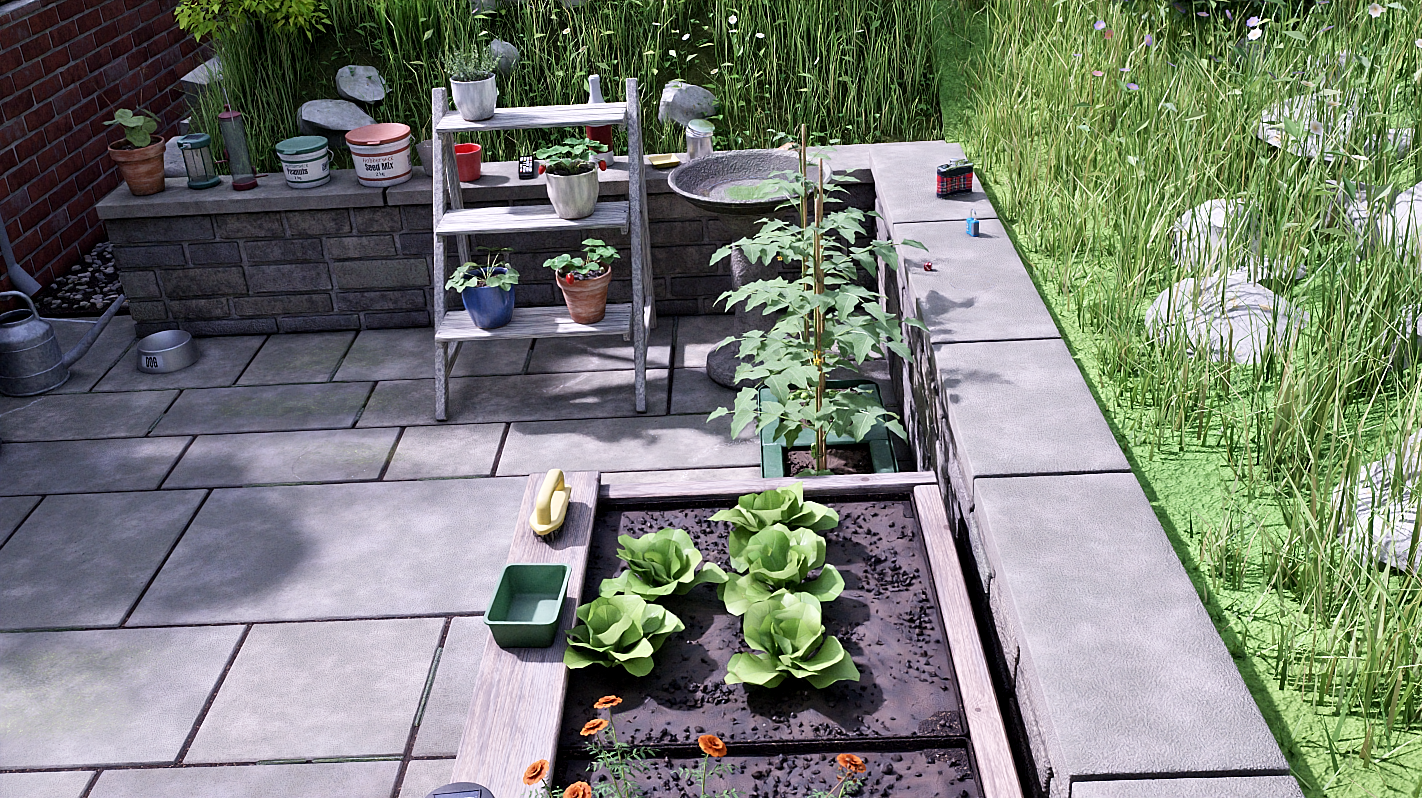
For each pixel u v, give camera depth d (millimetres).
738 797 1900
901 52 4399
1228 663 1823
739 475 3406
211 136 4550
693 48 4500
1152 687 1788
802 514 2446
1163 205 3022
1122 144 3394
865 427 2666
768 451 3274
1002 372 2636
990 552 2154
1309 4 3433
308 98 4516
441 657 2811
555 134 4450
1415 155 2622
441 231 3697
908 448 3481
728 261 4215
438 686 2724
